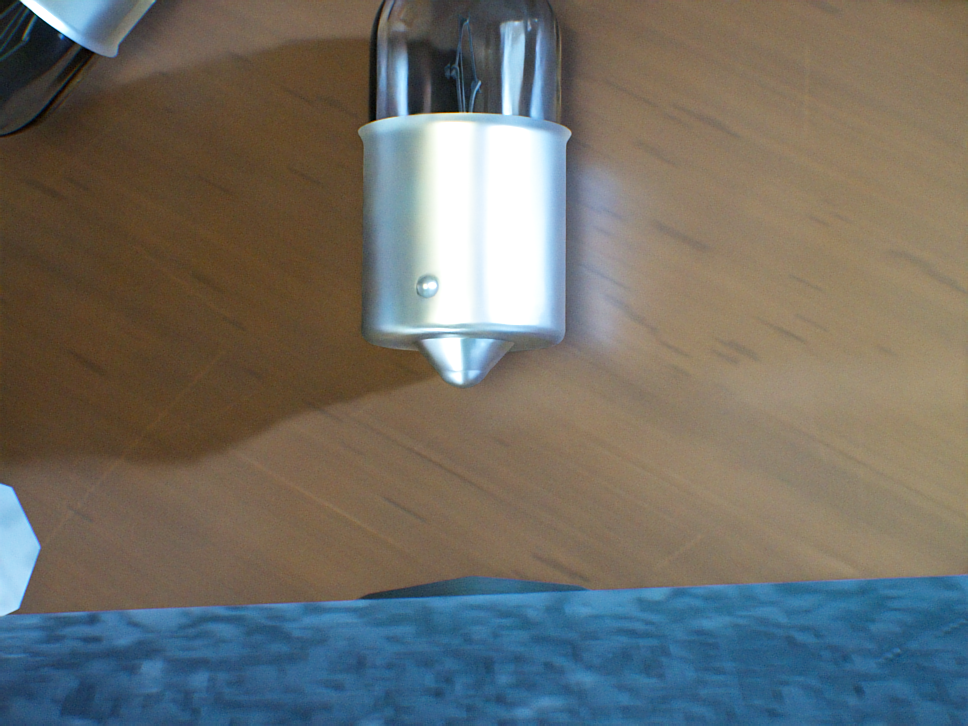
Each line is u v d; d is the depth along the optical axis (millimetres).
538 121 189
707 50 198
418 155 188
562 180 193
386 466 204
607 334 199
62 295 216
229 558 208
